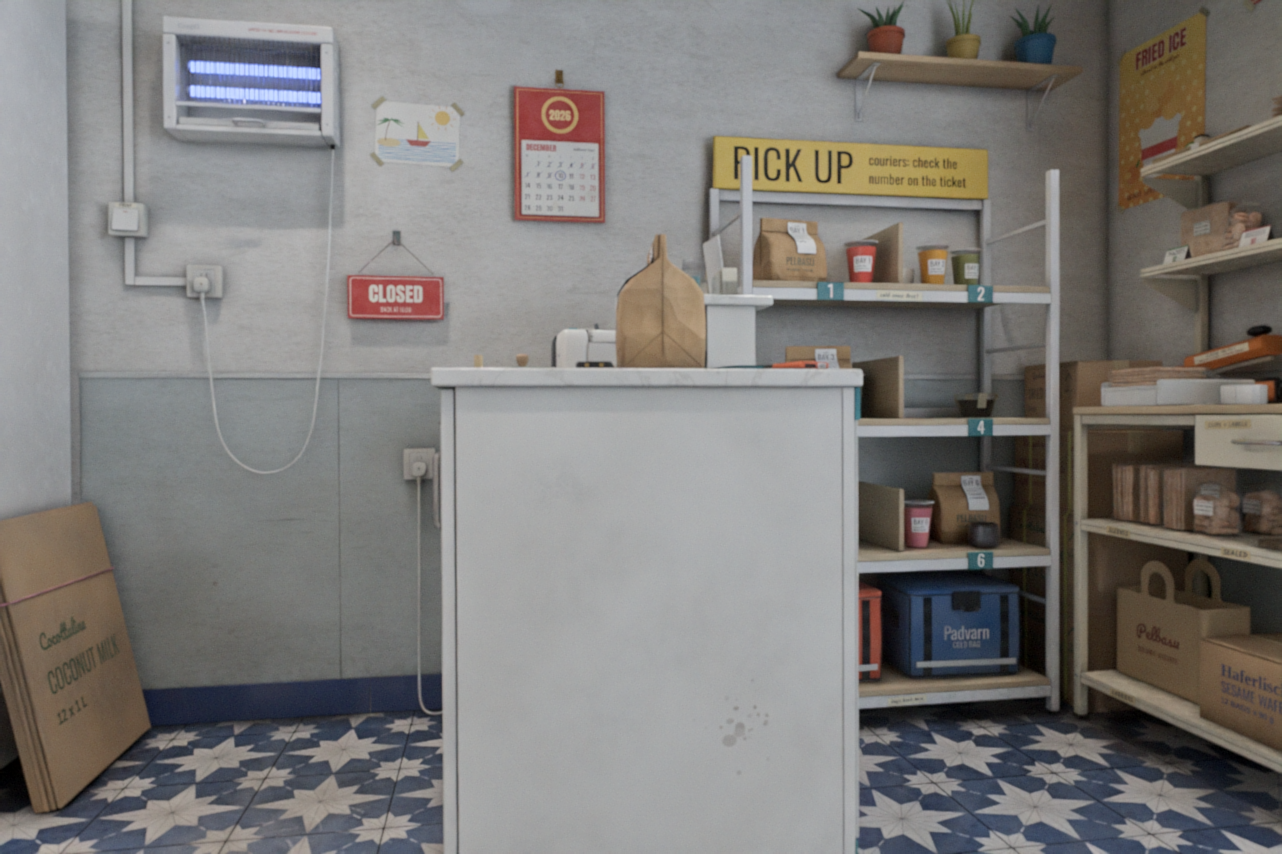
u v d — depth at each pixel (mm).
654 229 2580
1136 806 1845
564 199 2511
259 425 2396
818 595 1285
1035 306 2791
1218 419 1900
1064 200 2805
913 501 2436
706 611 1257
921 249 2521
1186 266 2227
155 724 2353
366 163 2440
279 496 2406
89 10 2317
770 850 1276
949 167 2691
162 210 2352
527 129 2496
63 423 2240
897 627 2470
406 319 2462
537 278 2523
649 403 1240
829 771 1291
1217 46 2404
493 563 1205
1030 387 2719
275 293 2402
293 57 2397
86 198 2320
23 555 1906
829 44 2666
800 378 1266
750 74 2625
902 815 1810
